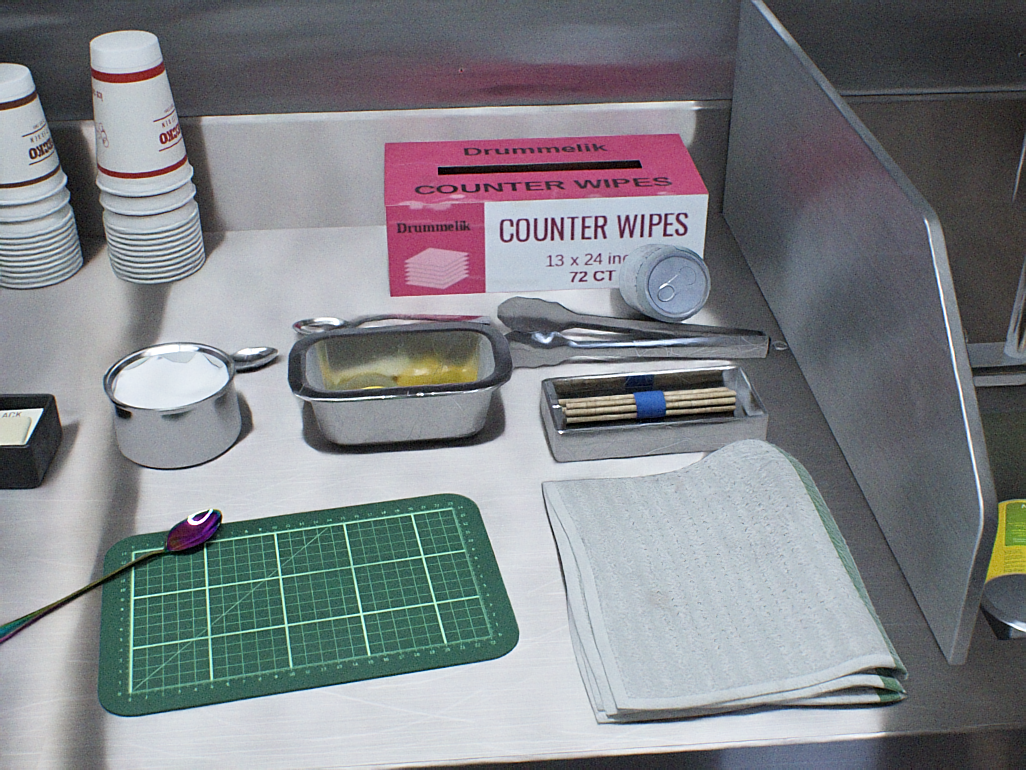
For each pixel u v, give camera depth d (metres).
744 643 0.854
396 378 1.103
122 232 1.273
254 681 0.842
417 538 0.962
